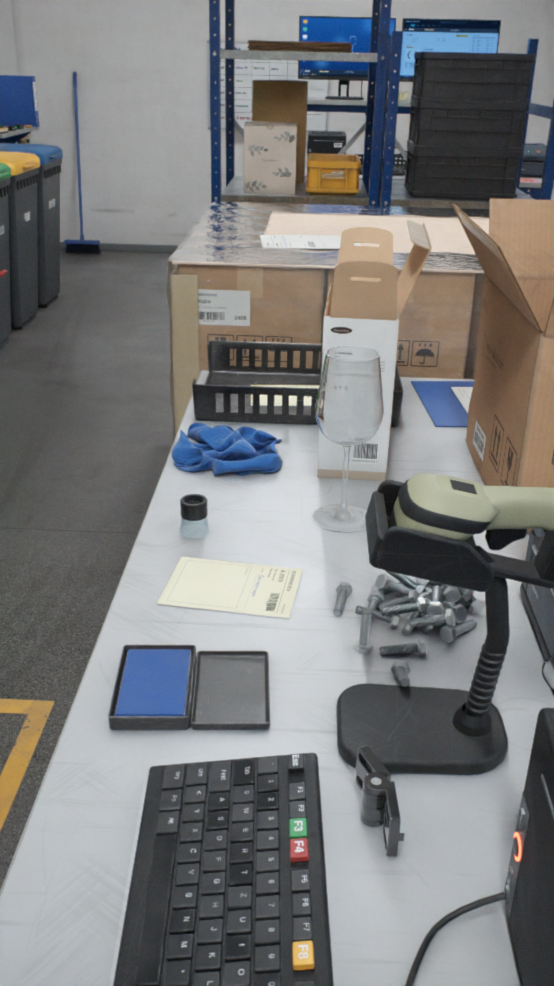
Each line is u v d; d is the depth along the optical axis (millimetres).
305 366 1685
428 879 658
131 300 5698
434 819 710
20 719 2087
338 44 3205
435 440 1425
